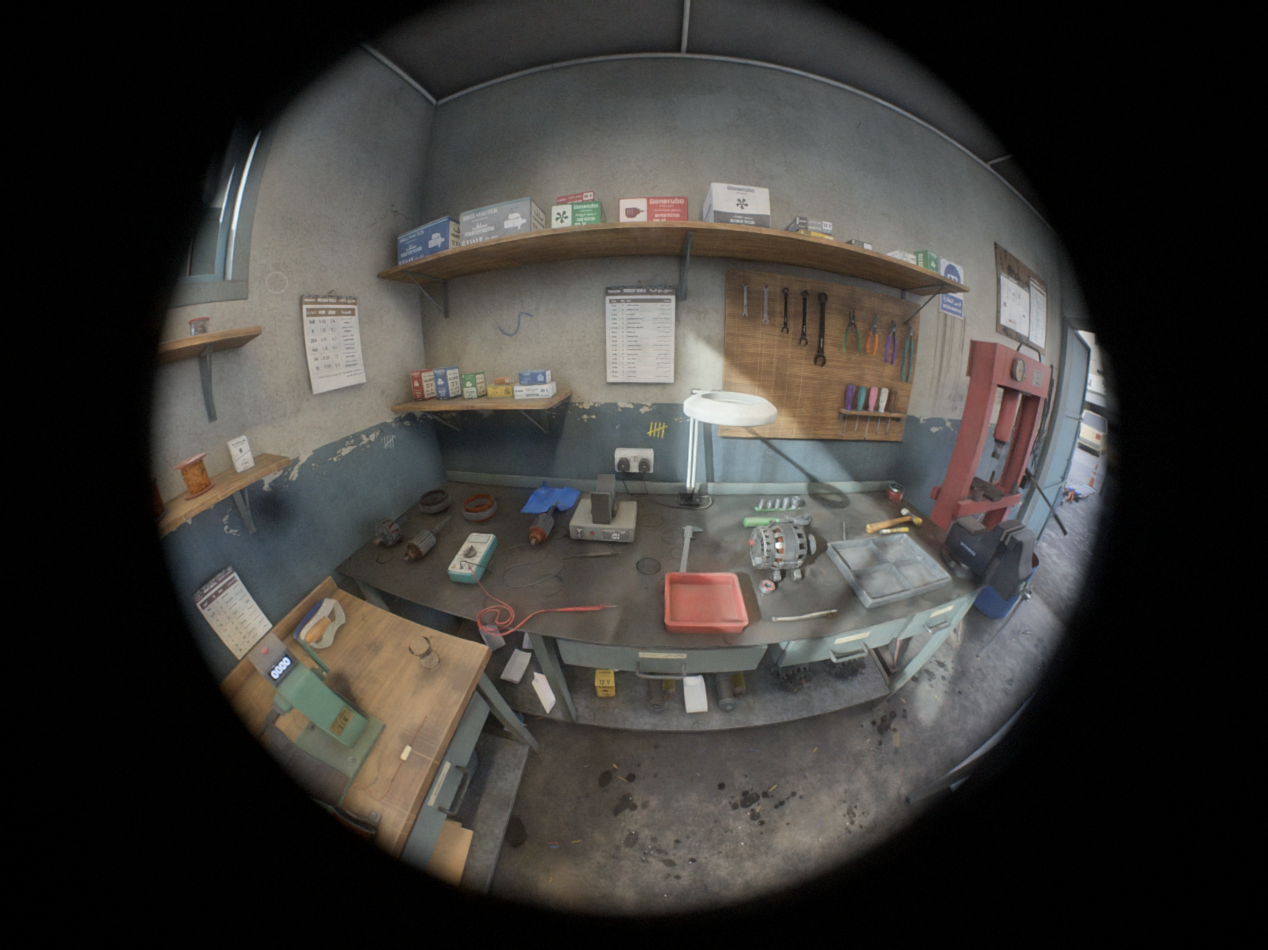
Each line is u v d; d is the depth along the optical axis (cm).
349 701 29.8
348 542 67.9
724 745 77.0
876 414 91.6
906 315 80.6
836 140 61.8
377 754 22.9
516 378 106.2
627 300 92.1
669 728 76.9
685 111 66.5
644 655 55.7
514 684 92.1
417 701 36.7
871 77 37.0
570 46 50.5
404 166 66.8
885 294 79.7
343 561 64.6
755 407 46.5
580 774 67.6
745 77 56.5
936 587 49.0
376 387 81.8
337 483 65.9
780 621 53.8
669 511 101.6
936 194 59.2
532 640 59.4
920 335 83.4
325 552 58.3
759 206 61.6
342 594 57.1
